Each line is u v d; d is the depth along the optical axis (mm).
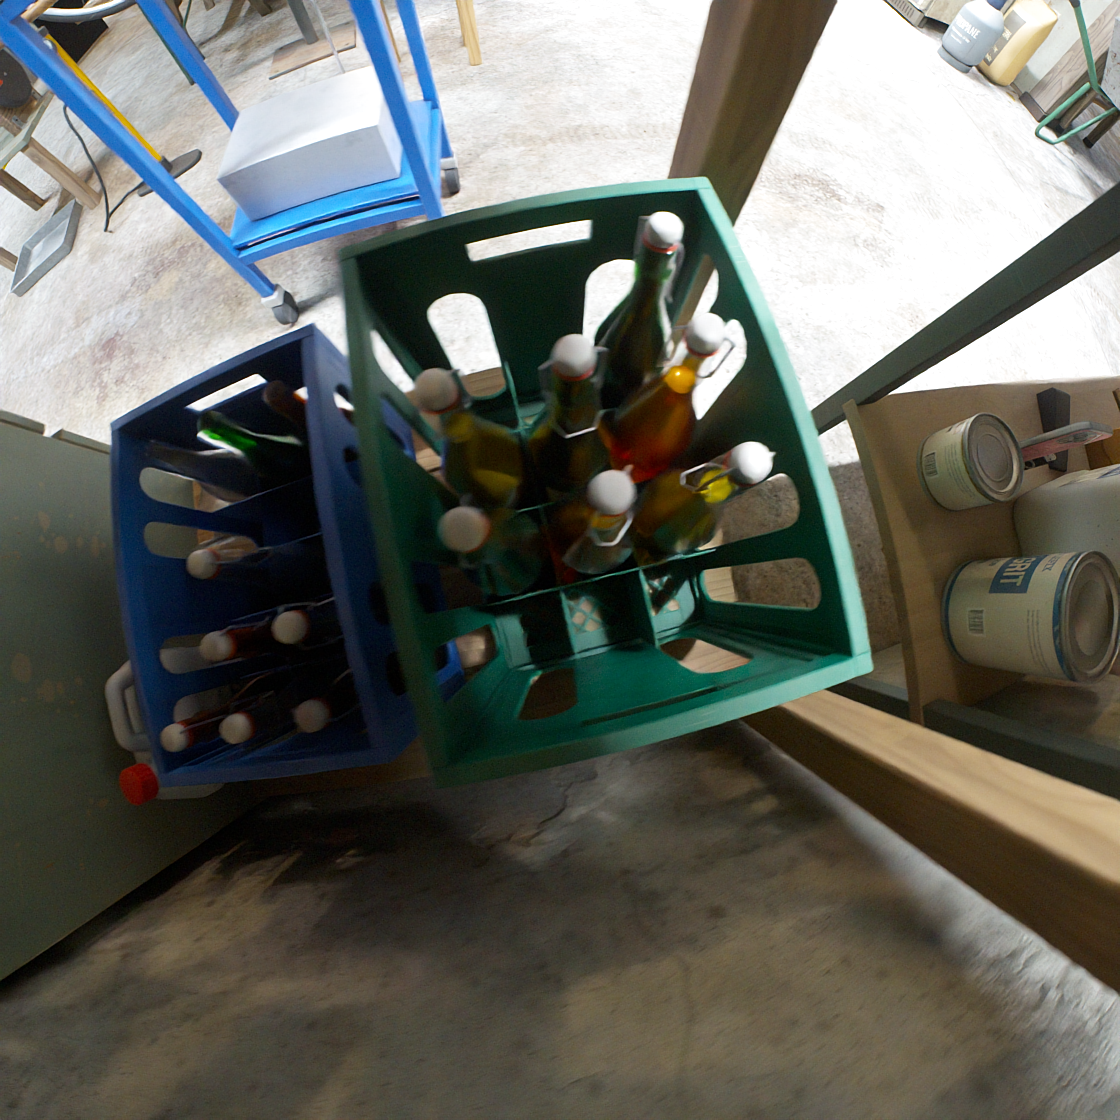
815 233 716
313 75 749
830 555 239
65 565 336
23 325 727
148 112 761
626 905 286
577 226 716
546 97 734
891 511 391
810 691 231
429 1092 145
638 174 722
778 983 178
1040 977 102
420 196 494
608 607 557
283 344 308
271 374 346
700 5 759
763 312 241
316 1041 176
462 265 292
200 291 718
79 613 346
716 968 204
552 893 320
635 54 743
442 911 315
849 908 212
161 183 330
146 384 710
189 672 366
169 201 362
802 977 176
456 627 349
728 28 146
